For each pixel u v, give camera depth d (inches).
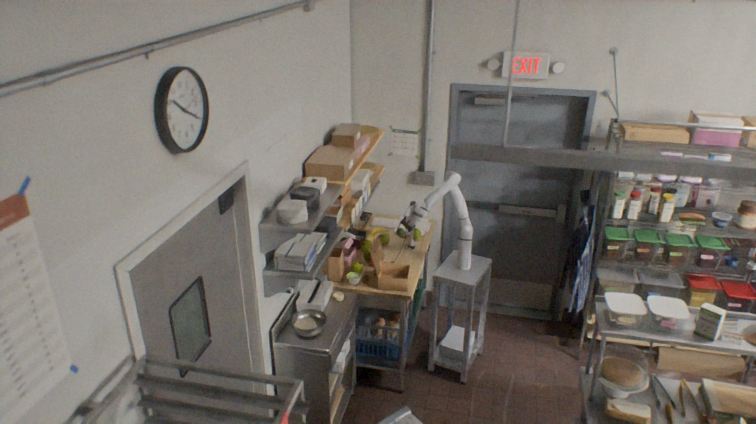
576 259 180.56
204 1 93.83
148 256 90.18
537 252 200.35
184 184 93.50
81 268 71.94
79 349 73.08
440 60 176.07
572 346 192.18
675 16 157.09
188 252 101.97
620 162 63.50
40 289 65.58
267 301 133.98
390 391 172.95
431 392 172.60
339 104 175.18
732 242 172.46
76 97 68.17
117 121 75.80
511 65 62.36
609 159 63.63
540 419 162.95
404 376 178.83
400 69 179.97
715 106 164.32
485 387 174.58
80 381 73.87
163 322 96.30
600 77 167.91
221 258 114.63
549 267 201.74
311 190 132.26
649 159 62.90
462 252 165.14
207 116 95.29
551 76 170.83
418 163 191.84
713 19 155.39
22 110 60.76
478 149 66.48
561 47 166.85
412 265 169.69
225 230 115.10
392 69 180.53
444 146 187.33
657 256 181.26
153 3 80.75
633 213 162.99
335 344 138.70
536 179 189.41
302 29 138.33
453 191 160.21
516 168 189.36
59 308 68.93
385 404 168.05
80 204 70.63
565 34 165.15
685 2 155.18
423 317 206.71
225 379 122.08
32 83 60.02
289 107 135.19
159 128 84.31
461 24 170.32
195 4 91.30
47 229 65.82
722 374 110.13
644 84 166.06
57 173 66.45
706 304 109.14
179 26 87.57
